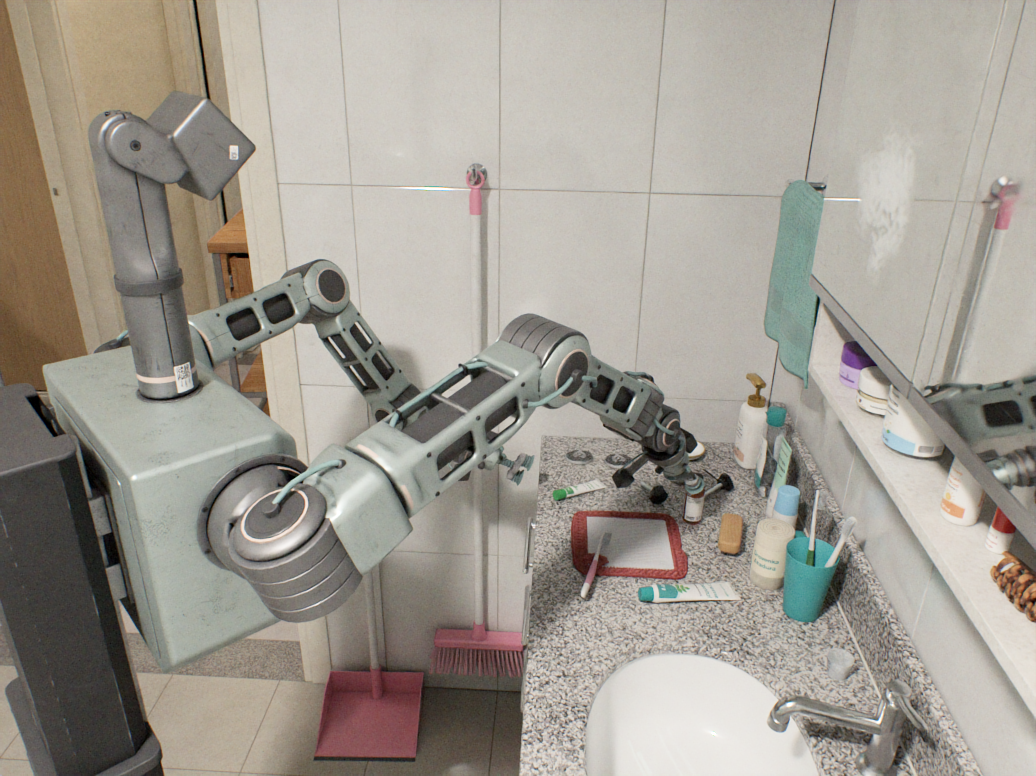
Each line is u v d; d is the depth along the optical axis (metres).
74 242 3.050
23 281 3.432
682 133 1.564
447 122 1.579
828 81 1.474
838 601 1.266
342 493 0.752
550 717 1.055
